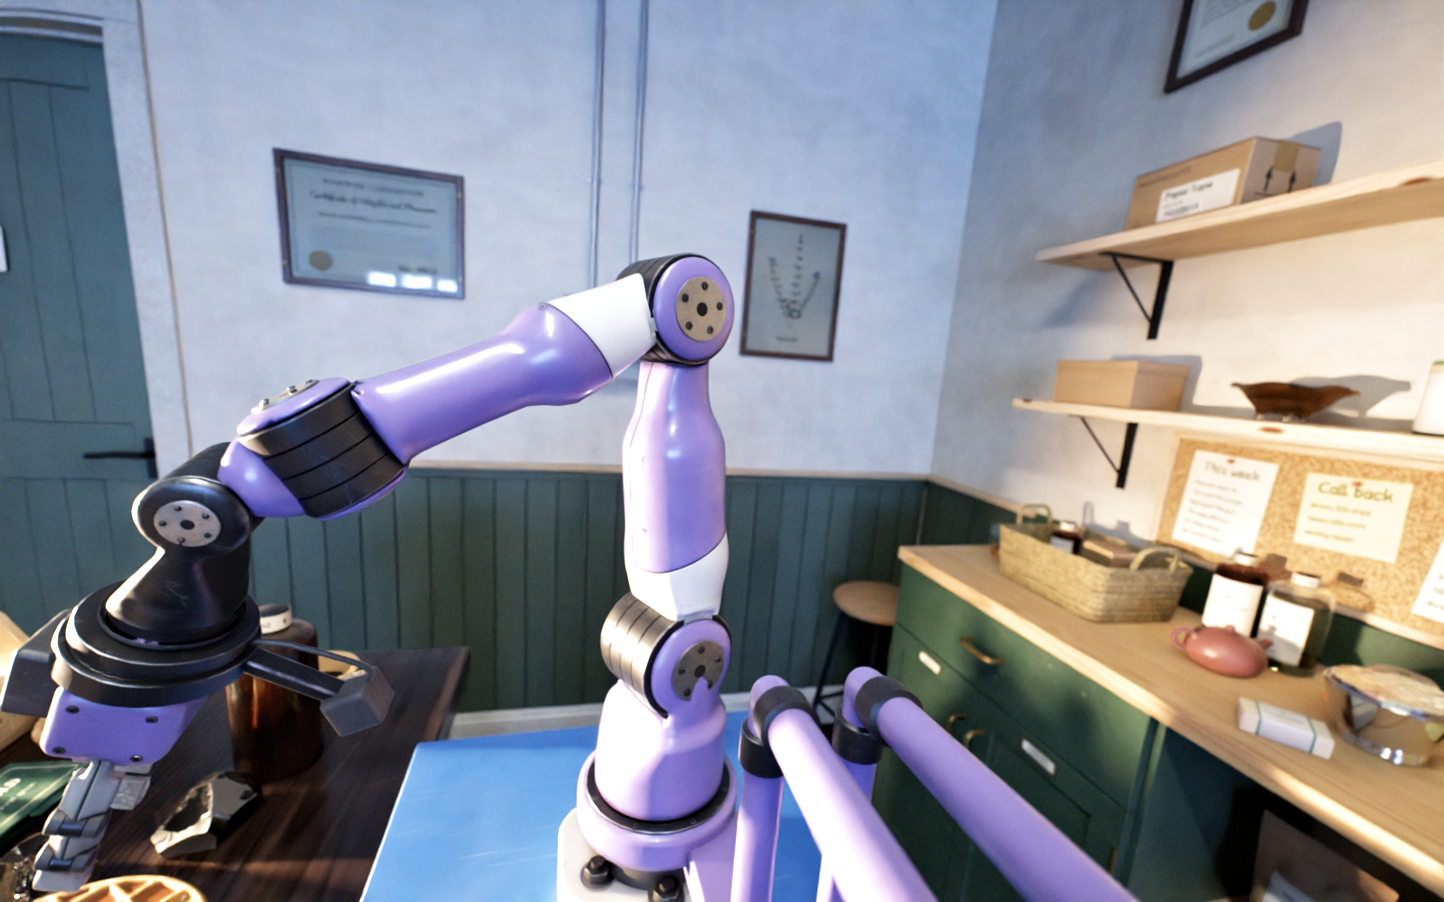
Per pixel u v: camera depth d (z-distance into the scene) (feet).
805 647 7.100
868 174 6.121
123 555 5.480
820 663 7.203
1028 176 5.585
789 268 6.096
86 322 5.058
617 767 1.269
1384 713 2.396
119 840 1.634
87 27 4.471
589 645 6.406
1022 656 3.678
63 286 4.973
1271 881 2.845
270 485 0.777
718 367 6.155
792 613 6.955
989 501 5.891
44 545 5.317
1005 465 5.806
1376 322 3.168
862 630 7.256
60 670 0.785
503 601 6.069
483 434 5.713
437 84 5.024
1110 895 0.392
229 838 1.659
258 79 4.726
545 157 5.344
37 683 0.817
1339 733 2.602
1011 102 5.832
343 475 0.791
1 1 4.194
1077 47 5.085
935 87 6.105
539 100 5.237
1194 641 3.158
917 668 4.823
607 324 0.993
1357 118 3.269
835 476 6.656
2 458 5.091
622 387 5.952
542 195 5.403
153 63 4.555
